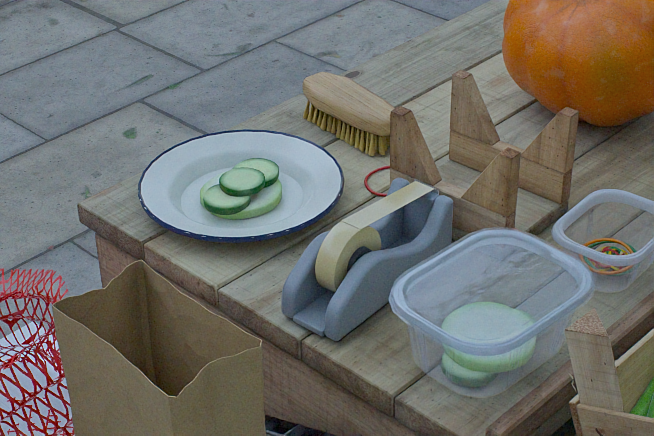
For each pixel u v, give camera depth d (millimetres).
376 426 909
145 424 827
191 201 1092
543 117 1215
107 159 3082
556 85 1134
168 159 1121
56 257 2732
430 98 1252
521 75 1168
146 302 922
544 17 1131
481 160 1096
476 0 3853
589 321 760
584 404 772
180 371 922
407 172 1040
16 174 3030
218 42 3633
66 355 874
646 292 975
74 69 3502
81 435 916
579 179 1118
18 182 2998
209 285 996
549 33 1122
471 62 1318
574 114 1013
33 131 3208
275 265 1015
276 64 3506
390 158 1047
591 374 757
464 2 3842
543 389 850
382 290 948
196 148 1138
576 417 776
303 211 1050
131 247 1061
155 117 3259
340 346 927
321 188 1080
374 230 946
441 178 1036
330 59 3527
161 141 3153
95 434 898
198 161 1128
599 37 1097
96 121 3246
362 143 1160
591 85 1112
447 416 861
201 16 3789
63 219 2859
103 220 1078
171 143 3143
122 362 816
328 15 3779
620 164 1139
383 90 1268
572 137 1026
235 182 1072
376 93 1263
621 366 804
